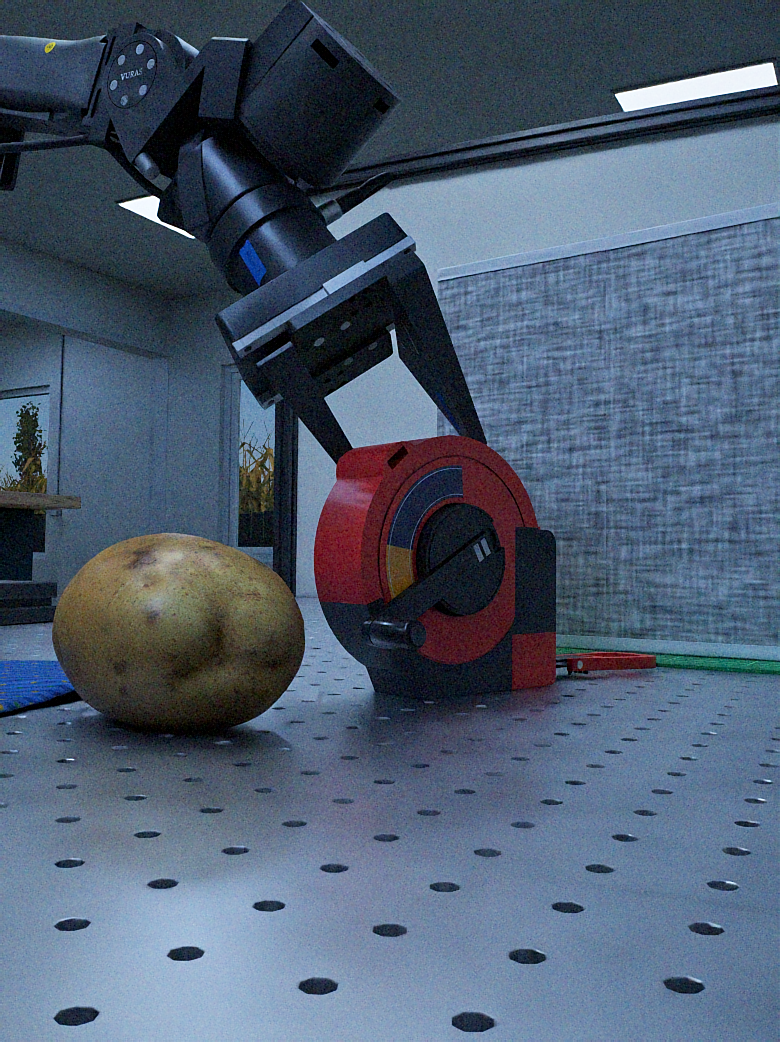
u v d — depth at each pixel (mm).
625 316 668
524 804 253
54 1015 131
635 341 663
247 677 340
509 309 723
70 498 2619
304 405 443
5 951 152
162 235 5157
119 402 6604
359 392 1560
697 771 293
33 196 4581
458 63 3322
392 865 201
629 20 3027
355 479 443
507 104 3625
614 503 666
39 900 176
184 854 206
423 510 441
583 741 342
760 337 610
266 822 233
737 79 3360
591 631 671
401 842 218
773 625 597
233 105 464
